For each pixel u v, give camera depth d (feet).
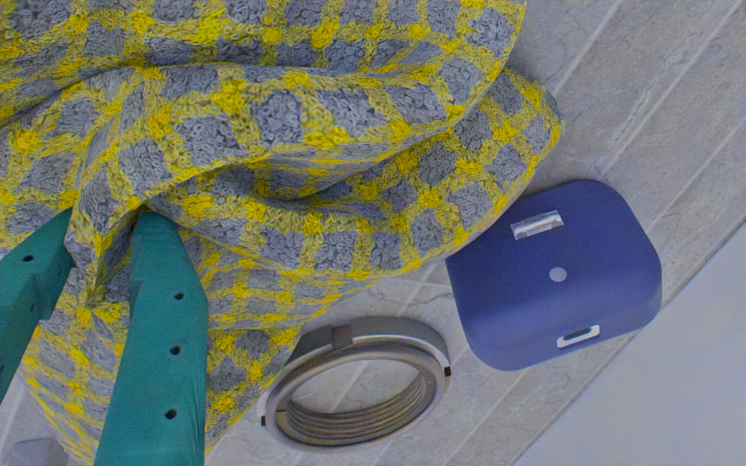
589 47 0.598
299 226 0.419
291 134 0.362
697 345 0.811
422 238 0.462
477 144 0.492
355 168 0.436
